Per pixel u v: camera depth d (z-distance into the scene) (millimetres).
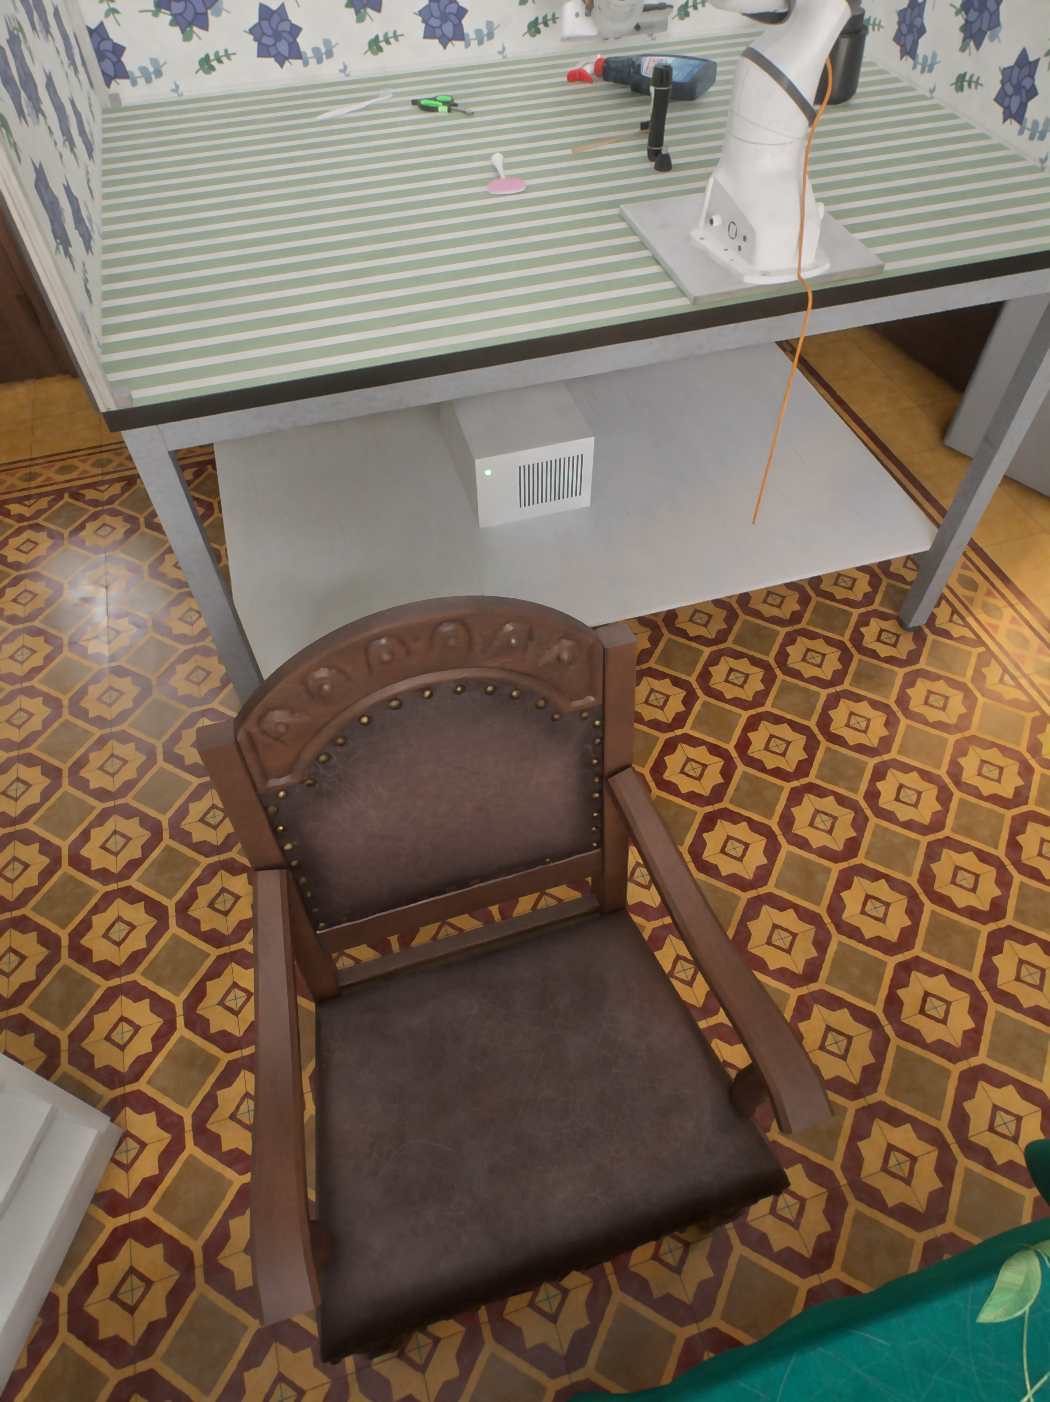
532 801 957
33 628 2110
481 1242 922
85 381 1058
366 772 852
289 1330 1263
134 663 2038
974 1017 1518
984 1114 1424
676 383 2286
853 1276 1293
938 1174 1373
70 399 2691
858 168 1493
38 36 1264
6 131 963
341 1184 961
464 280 1280
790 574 1853
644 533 1937
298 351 1171
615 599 1816
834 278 1258
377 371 1155
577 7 1558
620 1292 1285
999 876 1679
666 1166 962
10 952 1616
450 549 1915
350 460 2110
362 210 1423
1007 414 1604
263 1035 870
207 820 1780
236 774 817
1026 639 2043
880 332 2831
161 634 2092
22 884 1699
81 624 2115
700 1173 960
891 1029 1508
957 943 1600
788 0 1046
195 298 1259
